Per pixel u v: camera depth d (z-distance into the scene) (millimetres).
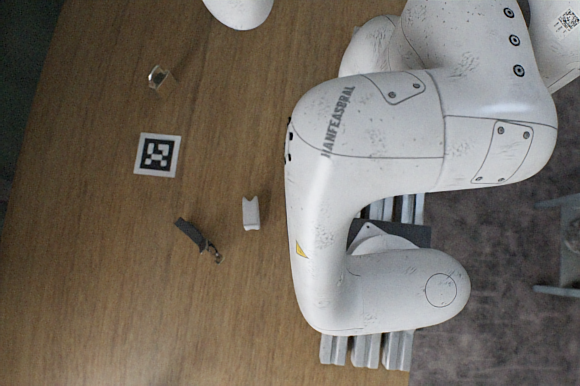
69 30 756
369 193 225
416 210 646
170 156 703
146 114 719
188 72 736
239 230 679
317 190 223
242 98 726
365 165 210
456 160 211
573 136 1583
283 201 689
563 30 225
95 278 660
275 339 644
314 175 219
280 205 688
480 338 1423
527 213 1517
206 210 685
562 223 1334
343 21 759
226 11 224
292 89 730
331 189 220
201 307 653
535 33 249
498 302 1449
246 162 702
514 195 1532
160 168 699
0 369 624
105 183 693
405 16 268
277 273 665
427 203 1524
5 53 795
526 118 206
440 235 1500
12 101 842
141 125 715
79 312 648
